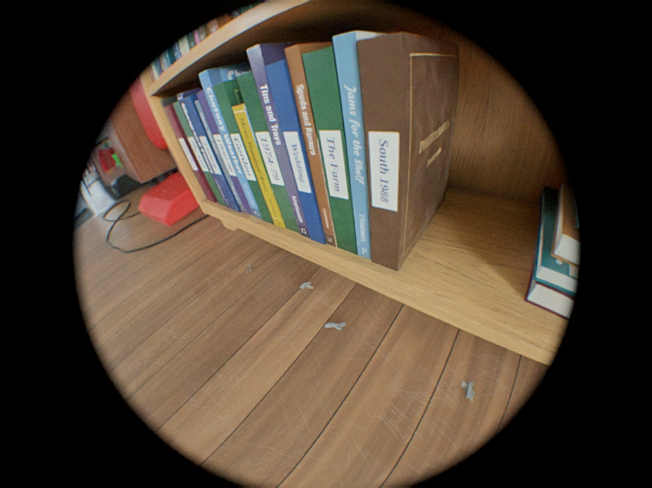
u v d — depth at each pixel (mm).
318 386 269
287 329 340
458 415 215
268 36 233
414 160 206
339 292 378
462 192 389
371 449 208
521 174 317
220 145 365
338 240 316
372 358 285
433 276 260
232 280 446
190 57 248
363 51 149
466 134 338
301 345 316
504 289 227
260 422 245
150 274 512
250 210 443
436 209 349
